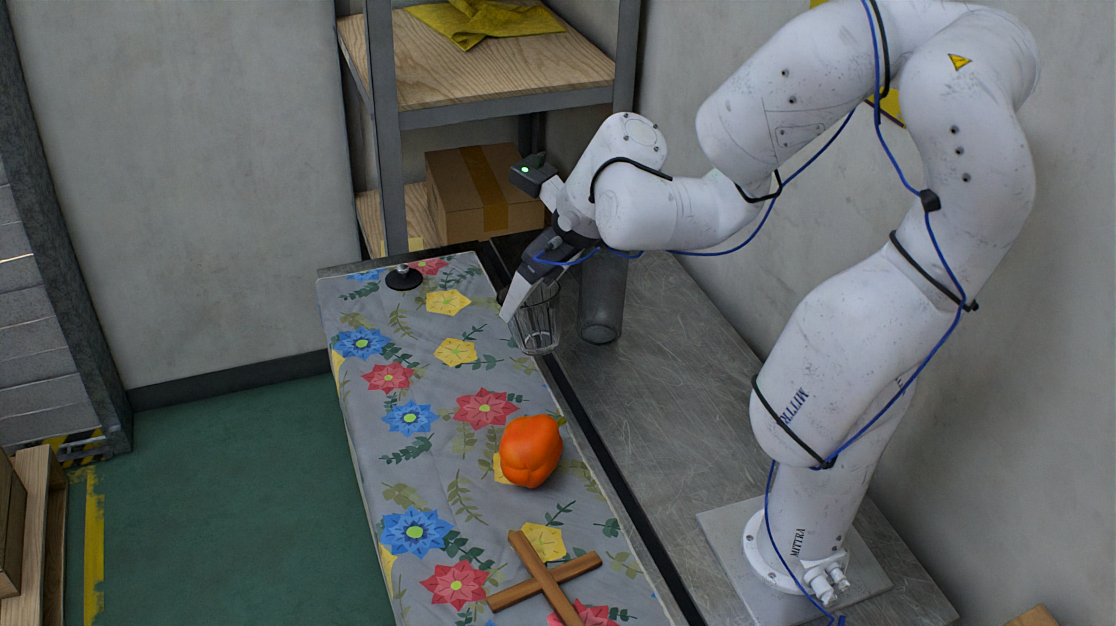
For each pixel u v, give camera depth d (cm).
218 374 211.7
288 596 168.5
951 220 55.2
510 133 201.0
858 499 79.6
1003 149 48.6
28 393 177.4
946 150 50.9
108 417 189.4
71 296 167.9
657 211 78.6
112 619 159.4
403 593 86.4
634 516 96.6
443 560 90.1
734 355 119.0
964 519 85.9
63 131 159.4
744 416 109.2
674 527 94.7
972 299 60.8
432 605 85.3
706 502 97.6
